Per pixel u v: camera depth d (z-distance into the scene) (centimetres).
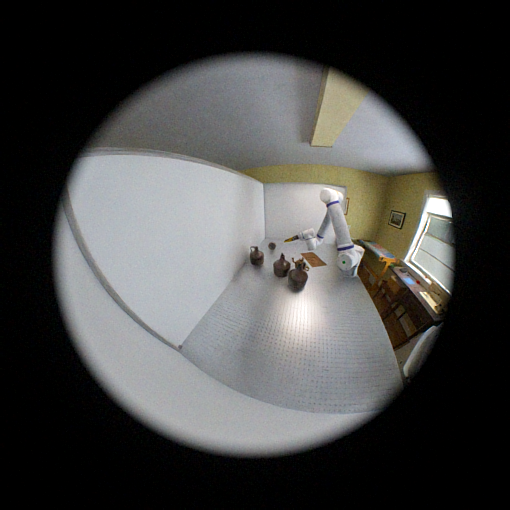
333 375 26.1
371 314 46.0
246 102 38.2
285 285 86.8
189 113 38.2
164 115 30.4
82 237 9.0
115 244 19.2
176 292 44.6
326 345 40.3
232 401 14.8
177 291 45.2
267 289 84.7
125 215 20.9
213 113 45.3
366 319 44.7
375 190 134.7
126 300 22.4
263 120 60.5
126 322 15.8
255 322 59.9
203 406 7.8
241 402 16.1
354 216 184.0
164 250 37.8
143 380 5.2
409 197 68.3
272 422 8.2
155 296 34.0
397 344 51.2
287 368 34.7
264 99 35.5
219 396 14.9
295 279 77.5
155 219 31.9
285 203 153.1
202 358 39.4
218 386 23.0
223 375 32.9
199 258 58.5
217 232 71.1
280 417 10.9
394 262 107.4
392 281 93.2
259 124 66.7
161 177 29.2
